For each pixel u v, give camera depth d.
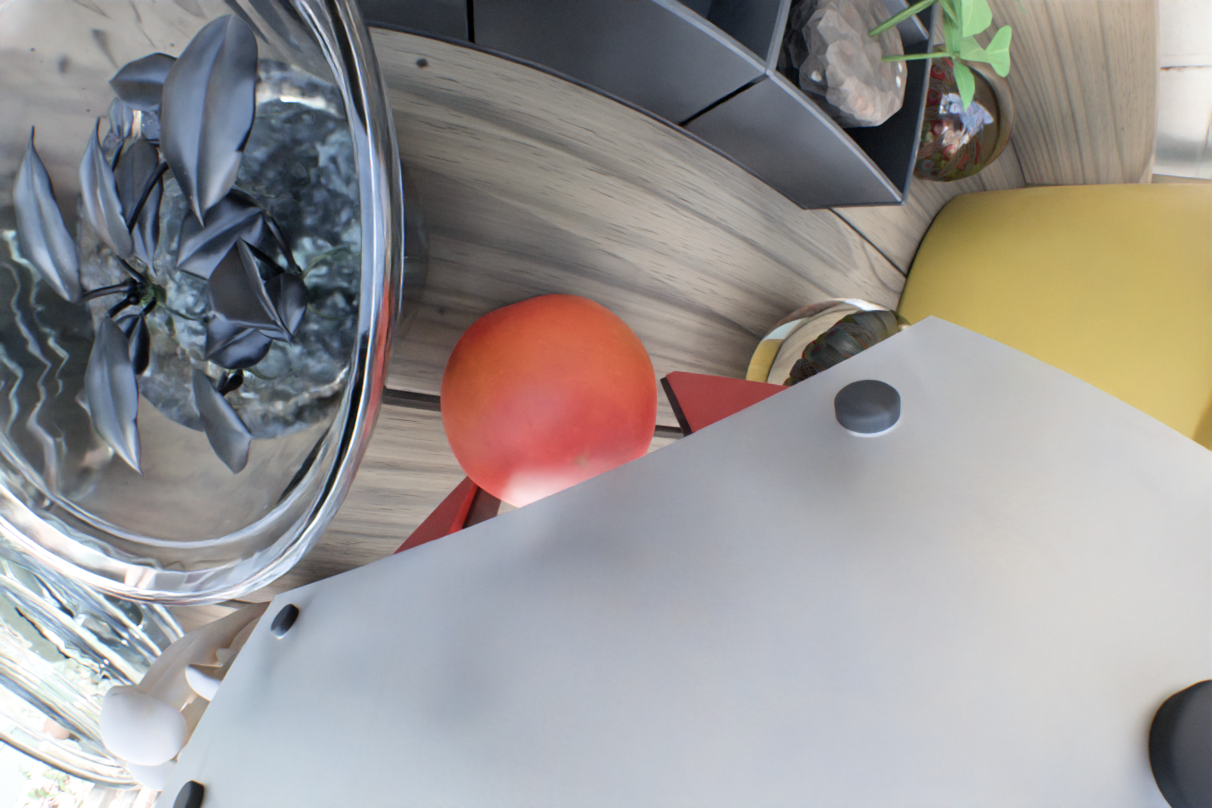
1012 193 0.117
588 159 0.091
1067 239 0.081
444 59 0.067
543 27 0.057
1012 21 0.082
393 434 0.100
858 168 0.076
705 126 0.086
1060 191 0.091
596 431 0.066
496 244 0.092
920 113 0.072
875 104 0.065
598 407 0.066
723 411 0.063
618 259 0.106
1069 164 0.140
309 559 0.104
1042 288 0.090
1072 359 0.079
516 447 0.063
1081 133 0.109
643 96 0.079
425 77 0.067
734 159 0.102
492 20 0.055
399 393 0.101
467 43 0.065
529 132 0.082
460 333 0.098
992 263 0.113
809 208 0.117
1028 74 0.105
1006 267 0.107
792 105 0.063
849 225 0.139
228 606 0.095
